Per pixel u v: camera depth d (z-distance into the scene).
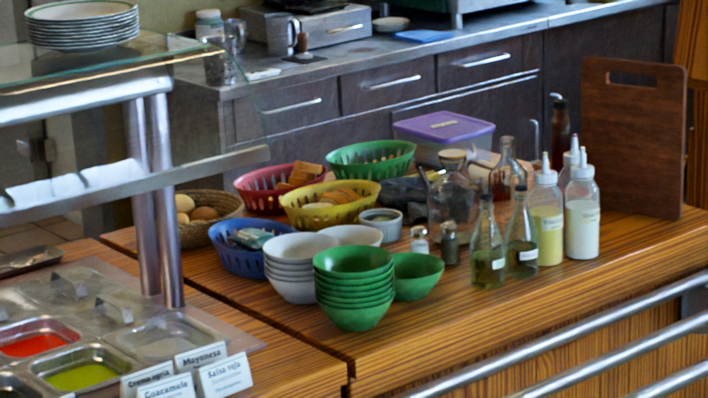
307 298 2.526
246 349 2.352
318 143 4.521
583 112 2.938
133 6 2.384
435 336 2.420
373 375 2.372
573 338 2.586
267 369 2.287
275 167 3.169
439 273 2.513
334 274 2.353
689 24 3.987
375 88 4.550
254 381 2.246
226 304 2.608
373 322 2.404
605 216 2.929
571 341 2.705
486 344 2.535
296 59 4.513
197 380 2.182
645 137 2.867
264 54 4.627
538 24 4.974
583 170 2.643
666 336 2.548
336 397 2.329
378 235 2.731
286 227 2.774
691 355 2.970
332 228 2.768
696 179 4.146
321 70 4.404
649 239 2.785
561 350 2.692
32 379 2.268
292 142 4.453
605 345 2.775
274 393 2.218
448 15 5.129
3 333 2.482
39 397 2.221
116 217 4.802
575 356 2.723
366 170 3.166
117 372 2.346
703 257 2.897
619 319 2.661
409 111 4.715
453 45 4.737
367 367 2.334
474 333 2.481
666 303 2.872
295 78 4.346
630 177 2.915
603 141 2.929
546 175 2.622
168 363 2.201
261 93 4.308
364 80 4.557
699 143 4.105
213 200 3.009
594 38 5.245
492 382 2.587
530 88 5.061
